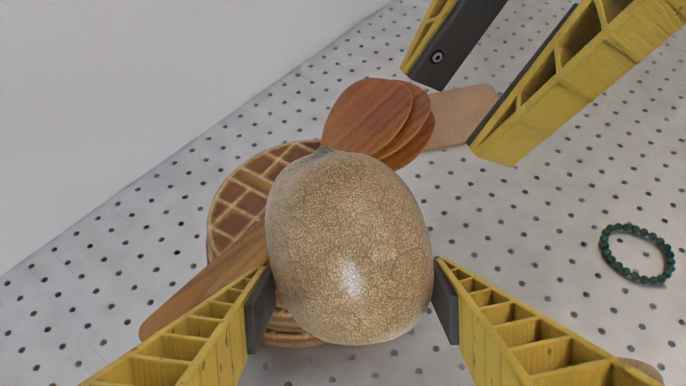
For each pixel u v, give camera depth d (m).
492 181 0.577
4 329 0.482
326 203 0.116
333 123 0.496
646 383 0.070
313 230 0.116
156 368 0.086
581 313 0.472
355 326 0.120
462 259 0.513
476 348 0.100
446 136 0.619
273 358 0.455
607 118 0.635
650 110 0.641
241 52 0.630
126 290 0.504
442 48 0.121
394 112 0.485
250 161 0.505
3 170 0.471
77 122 0.506
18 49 0.433
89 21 0.469
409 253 0.120
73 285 0.510
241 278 0.135
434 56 0.121
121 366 0.085
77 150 0.521
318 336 0.131
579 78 0.095
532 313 0.099
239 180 0.490
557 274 0.498
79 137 0.516
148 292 0.502
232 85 0.644
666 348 0.447
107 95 0.518
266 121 0.653
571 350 0.087
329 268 0.116
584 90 0.098
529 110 0.098
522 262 0.508
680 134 0.613
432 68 0.124
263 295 0.130
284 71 0.706
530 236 0.528
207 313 0.115
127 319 0.485
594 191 0.562
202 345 0.094
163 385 0.086
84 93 0.498
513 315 0.106
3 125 0.453
